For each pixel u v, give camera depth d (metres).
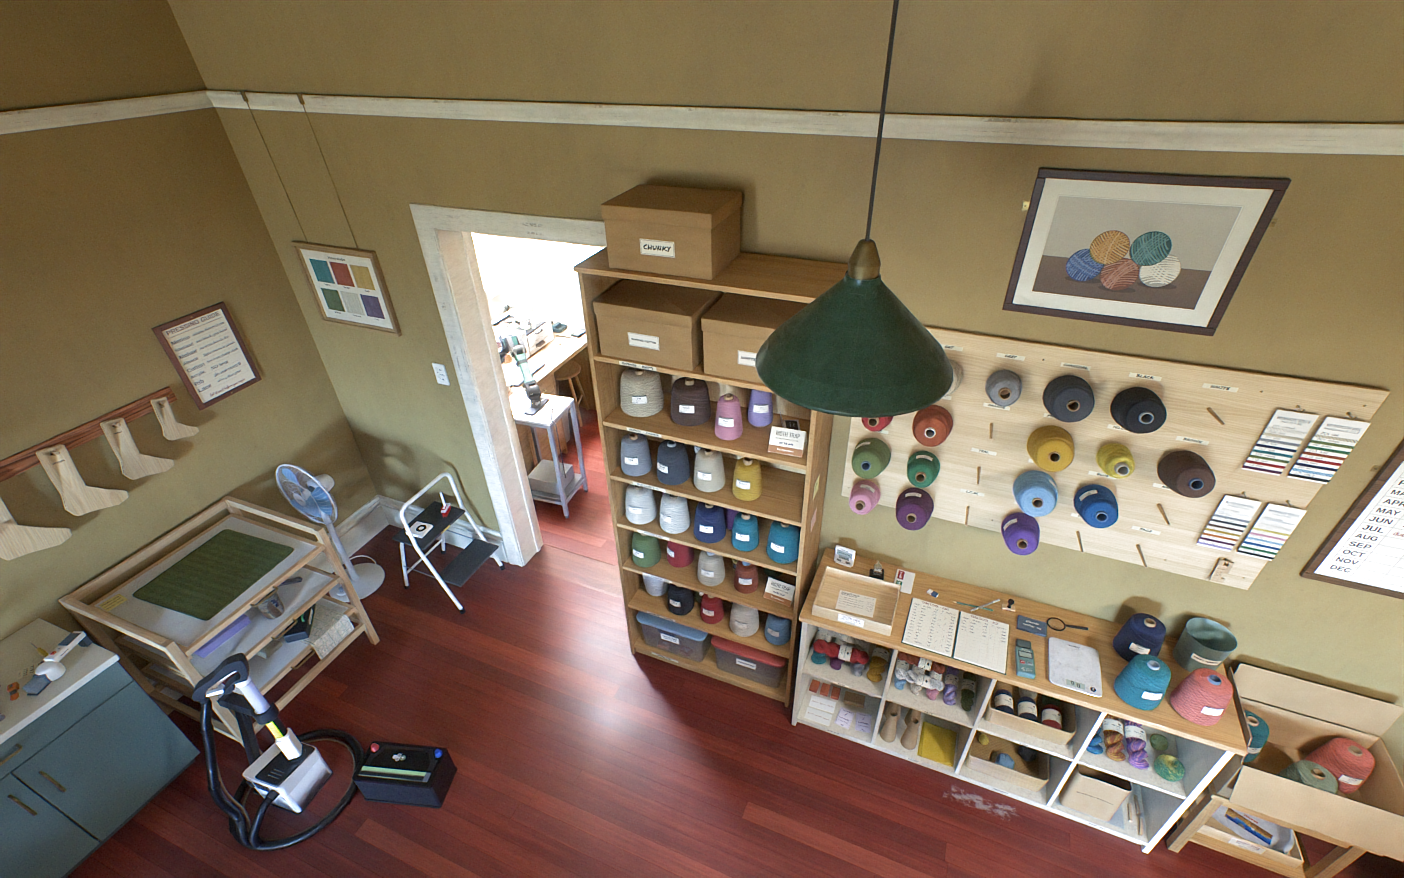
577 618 3.633
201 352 3.038
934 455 2.367
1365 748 2.315
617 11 2.001
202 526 3.224
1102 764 2.436
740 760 2.935
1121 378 1.982
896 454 2.455
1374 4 1.402
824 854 2.604
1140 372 1.950
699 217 1.941
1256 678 2.346
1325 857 2.329
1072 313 1.947
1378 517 1.937
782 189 2.105
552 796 2.828
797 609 2.718
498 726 3.107
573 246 4.809
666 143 2.172
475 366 3.186
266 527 3.182
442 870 2.602
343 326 3.346
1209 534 2.121
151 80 2.667
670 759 2.949
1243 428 1.924
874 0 1.729
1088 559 2.411
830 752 2.952
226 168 2.978
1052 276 1.919
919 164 1.905
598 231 2.448
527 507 3.854
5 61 2.297
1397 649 2.146
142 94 2.649
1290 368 1.821
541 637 3.532
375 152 2.675
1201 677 2.124
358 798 2.847
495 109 2.323
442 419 3.496
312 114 2.694
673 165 2.205
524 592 3.802
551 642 3.503
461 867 2.608
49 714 2.401
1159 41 1.557
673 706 3.168
